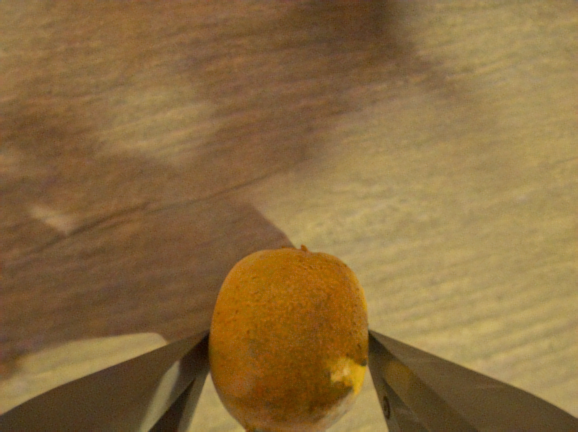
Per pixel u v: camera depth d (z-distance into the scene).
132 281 0.158
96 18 0.195
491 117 0.186
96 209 0.166
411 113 0.185
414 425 0.110
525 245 0.168
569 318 0.159
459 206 0.172
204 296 0.157
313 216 0.168
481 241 0.168
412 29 0.200
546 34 0.202
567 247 0.168
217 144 0.177
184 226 0.165
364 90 0.188
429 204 0.172
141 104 0.182
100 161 0.172
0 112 0.178
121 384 0.090
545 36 0.202
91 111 0.180
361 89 0.188
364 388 0.149
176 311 0.155
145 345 0.151
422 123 0.184
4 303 0.153
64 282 0.156
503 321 0.158
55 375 0.146
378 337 0.129
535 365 0.153
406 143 0.180
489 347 0.155
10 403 0.143
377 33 0.199
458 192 0.174
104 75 0.186
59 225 0.163
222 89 0.186
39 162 0.171
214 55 0.191
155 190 0.169
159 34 0.194
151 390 0.091
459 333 0.156
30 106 0.179
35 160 0.172
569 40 0.202
